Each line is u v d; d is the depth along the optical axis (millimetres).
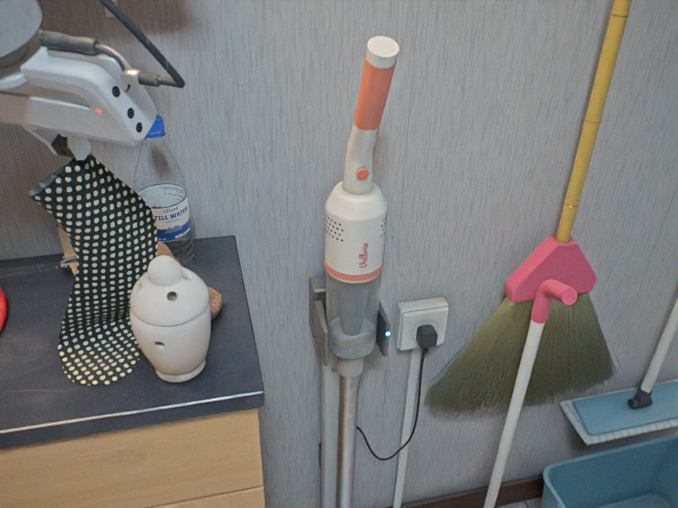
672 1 914
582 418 1346
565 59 925
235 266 862
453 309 1156
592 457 1448
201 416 668
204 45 788
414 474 1418
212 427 698
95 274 647
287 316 1068
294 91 851
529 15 873
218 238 920
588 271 1087
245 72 820
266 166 903
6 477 664
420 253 1063
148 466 708
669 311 1318
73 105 465
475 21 858
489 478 1504
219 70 810
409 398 1247
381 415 1274
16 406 643
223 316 773
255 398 672
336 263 865
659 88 995
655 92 998
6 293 798
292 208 952
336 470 1246
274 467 1282
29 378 676
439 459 1409
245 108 847
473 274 1120
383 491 1425
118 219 623
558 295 932
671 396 1404
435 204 1014
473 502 1519
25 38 430
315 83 852
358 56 846
